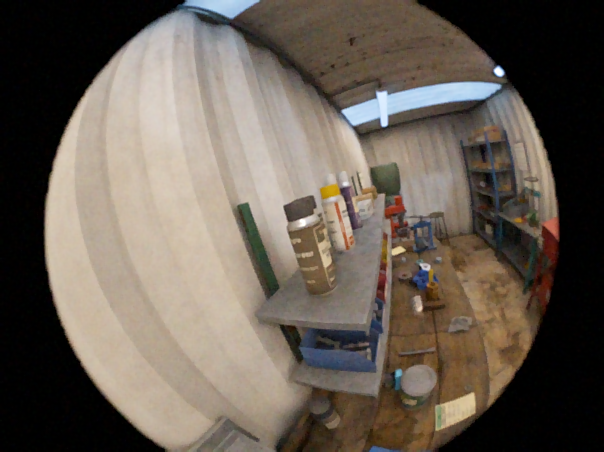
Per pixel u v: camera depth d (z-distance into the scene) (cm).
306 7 38.5
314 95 110.4
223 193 35.2
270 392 36.7
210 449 14.3
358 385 32.7
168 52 21.4
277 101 66.2
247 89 46.2
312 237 32.2
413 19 37.0
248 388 32.9
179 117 26.7
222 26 37.0
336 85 120.7
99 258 14.7
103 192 16.7
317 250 32.8
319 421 33.3
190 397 19.5
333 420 33.9
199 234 29.9
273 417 35.4
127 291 18.1
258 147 49.3
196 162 30.1
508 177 156.2
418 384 34.4
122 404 8.3
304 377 39.5
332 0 33.3
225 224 34.6
